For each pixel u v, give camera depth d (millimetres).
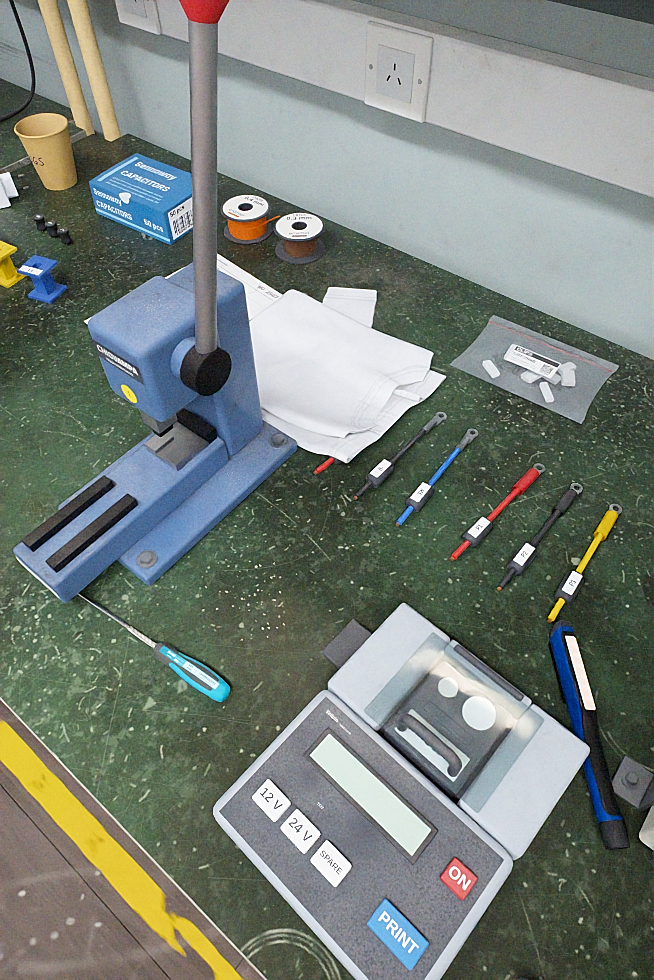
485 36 686
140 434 702
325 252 901
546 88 654
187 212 914
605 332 826
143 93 1093
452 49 689
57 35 1034
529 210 786
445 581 590
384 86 756
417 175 855
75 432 705
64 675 541
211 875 453
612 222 732
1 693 533
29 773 1232
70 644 558
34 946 1070
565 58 649
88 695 531
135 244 918
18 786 1219
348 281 861
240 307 545
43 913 1098
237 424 632
